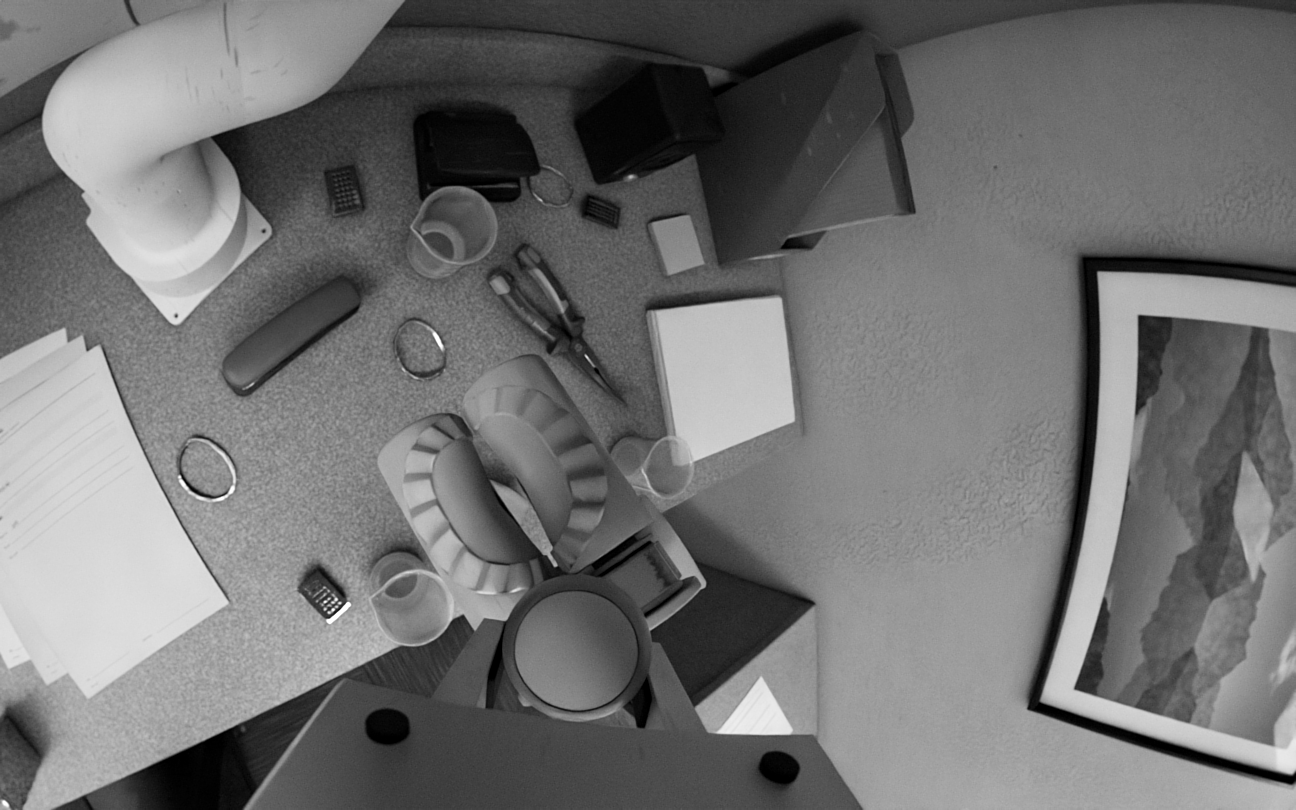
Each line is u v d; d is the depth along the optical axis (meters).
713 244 0.681
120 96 0.090
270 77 0.140
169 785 0.758
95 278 0.240
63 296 0.220
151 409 0.303
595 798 0.053
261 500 0.383
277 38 0.117
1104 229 0.376
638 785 0.056
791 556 1.036
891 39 0.433
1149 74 0.227
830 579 0.967
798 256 0.751
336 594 0.430
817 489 0.915
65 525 0.250
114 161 0.115
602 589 0.123
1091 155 0.346
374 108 0.370
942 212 0.538
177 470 0.323
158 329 0.294
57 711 0.235
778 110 0.503
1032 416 0.548
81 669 0.259
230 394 0.351
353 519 0.443
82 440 0.257
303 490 0.408
